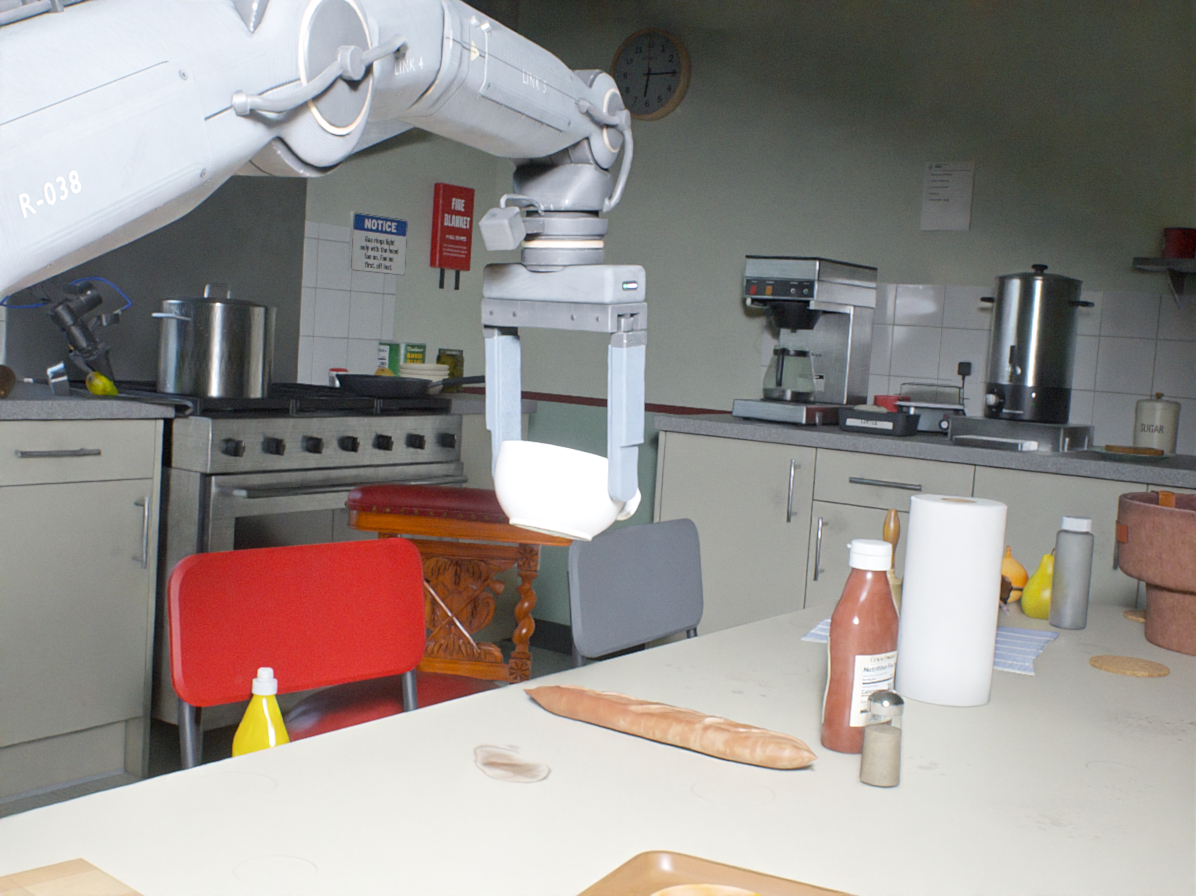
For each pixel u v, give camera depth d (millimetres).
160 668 3453
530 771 1280
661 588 2515
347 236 4628
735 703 1572
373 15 734
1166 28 3886
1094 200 4007
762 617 3979
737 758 1333
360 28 697
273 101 626
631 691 1595
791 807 1230
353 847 1070
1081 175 4025
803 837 1157
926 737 1485
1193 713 1666
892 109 4340
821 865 1097
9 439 3076
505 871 1043
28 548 3140
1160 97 3900
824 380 4267
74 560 3238
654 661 1750
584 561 2310
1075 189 4036
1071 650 1987
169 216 611
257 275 4343
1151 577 2002
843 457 3827
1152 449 3491
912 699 1642
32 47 535
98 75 550
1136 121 3937
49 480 3165
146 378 4050
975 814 1244
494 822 1144
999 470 3586
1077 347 4037
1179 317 3880
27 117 510
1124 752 1477
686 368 4778
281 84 647
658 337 4838
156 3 601
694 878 1033
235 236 4259
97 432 3254
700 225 4733
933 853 1140
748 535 3998
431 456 3968
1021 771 1384
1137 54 3931
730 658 1794
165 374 3434
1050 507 3516
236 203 4250
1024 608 2221
